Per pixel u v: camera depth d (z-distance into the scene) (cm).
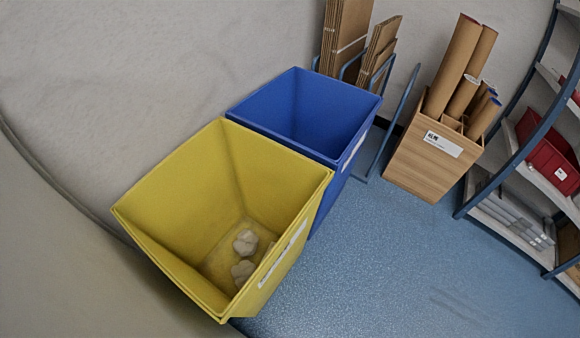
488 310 73.7
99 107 33.9
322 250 95.4
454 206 108.5
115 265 31.3
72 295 13.3
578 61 19.6
